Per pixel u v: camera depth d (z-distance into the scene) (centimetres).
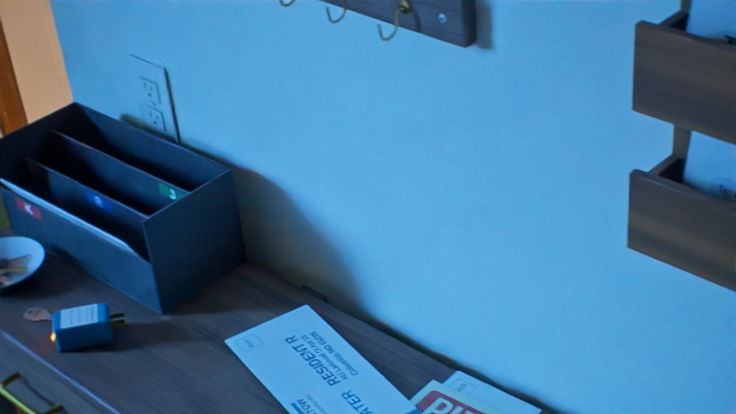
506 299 129.3
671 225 99.3
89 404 142.5
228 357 141.1
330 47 130.6
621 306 118.0
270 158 147.7
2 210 303.0
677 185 97.8
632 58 103.9
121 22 157.1
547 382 130.8
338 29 128.4
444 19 114.2
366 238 141.6
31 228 161.3
